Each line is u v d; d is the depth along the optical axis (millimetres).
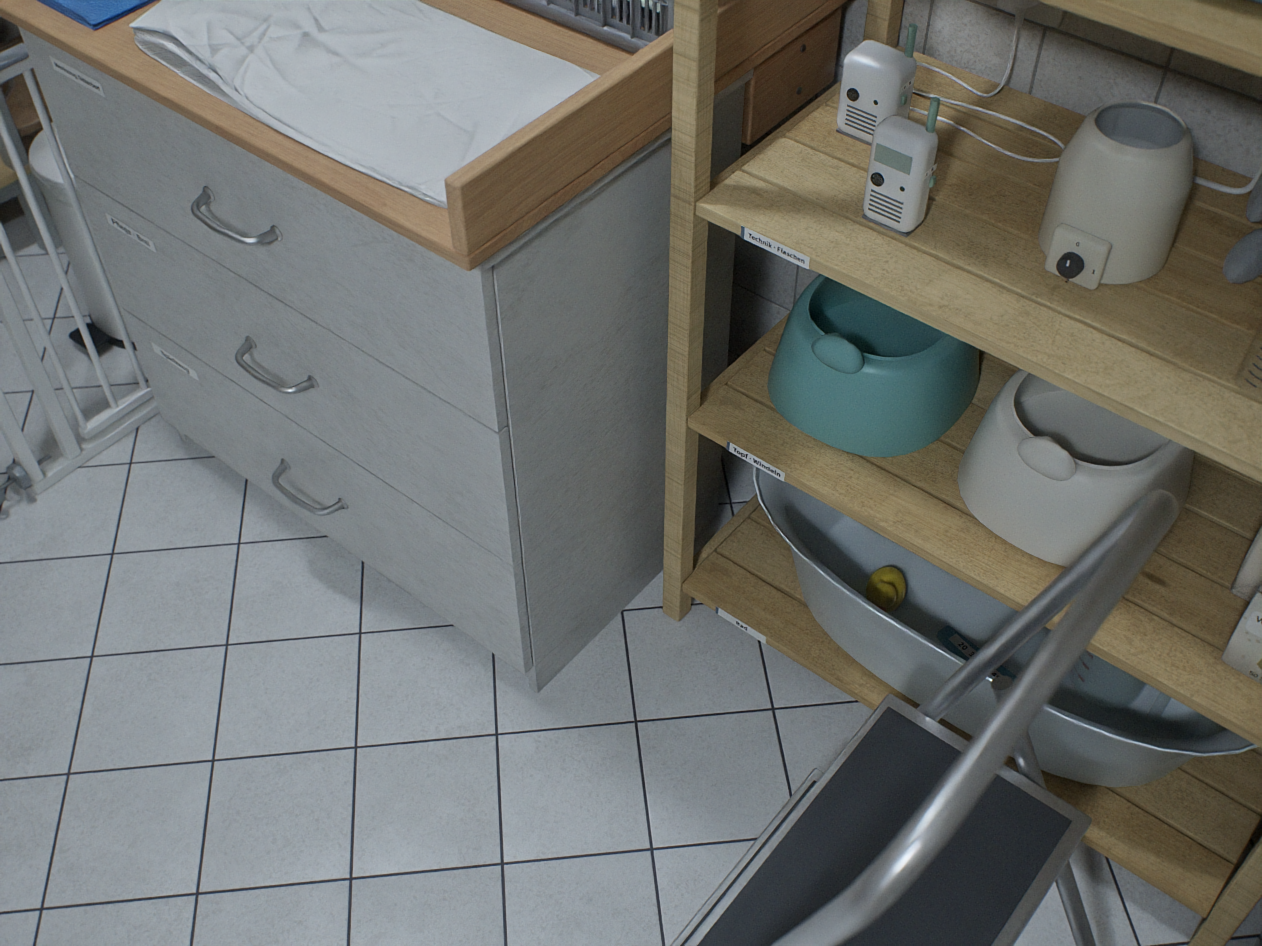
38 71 1814
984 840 1343
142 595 2142
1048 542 1579
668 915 1777
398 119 1493
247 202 1648
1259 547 1494
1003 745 881
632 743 1953
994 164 1559
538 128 1340
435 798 1895
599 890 1801
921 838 843
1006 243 1460
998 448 1581
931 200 1513
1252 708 1458
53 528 2239
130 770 1930
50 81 1808
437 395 1625
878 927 1283
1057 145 1584
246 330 1871
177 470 2325
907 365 1644
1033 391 1730
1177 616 1542
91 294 2461
